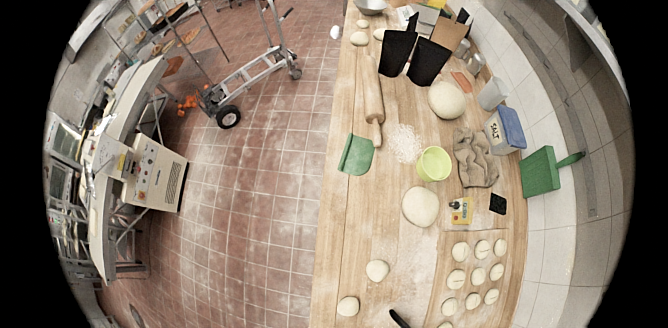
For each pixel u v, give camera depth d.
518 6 0.308
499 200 0.502
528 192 0.420
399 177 0.546
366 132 0.593
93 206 0.449
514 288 0.359
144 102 1.223
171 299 1.016
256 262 1.245
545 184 0.330
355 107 0.624
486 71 0.670
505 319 0.319
